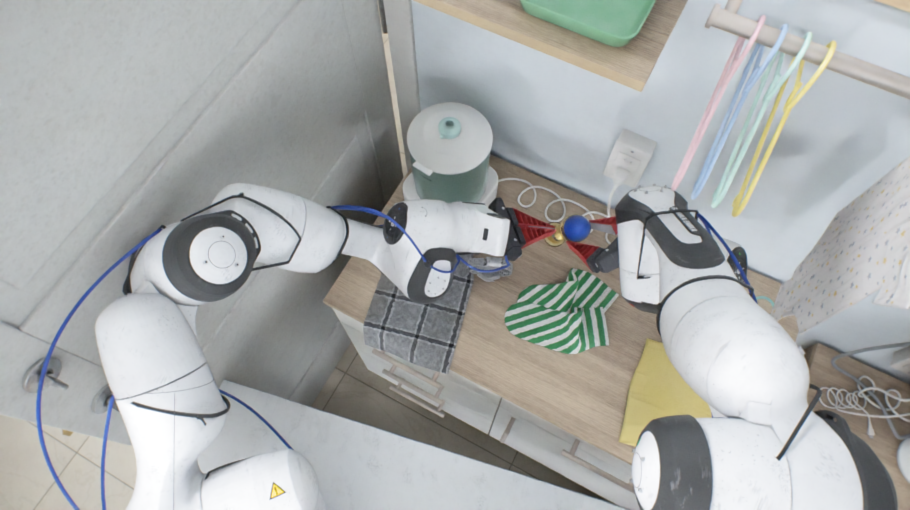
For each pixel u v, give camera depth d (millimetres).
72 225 732
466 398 1459
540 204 1357
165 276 715
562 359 1214
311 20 990
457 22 1109
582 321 1244
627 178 1191
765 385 535
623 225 858
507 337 1233
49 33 600
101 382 911
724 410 562
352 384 1945
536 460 1743
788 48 633
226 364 1259
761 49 742
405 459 1123
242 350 1298
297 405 1163
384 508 1089
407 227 956
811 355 1404
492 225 1009
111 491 1816
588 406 1177
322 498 1092
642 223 807
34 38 588
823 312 832
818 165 979
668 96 1011
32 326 742
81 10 620
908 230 687
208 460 1123
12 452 1861
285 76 993
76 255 765
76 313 800
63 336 797
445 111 1155
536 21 809
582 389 1190
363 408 1914
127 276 779
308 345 1650
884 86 616
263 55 917
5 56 571
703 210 1218
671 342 646
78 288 784
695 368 587
